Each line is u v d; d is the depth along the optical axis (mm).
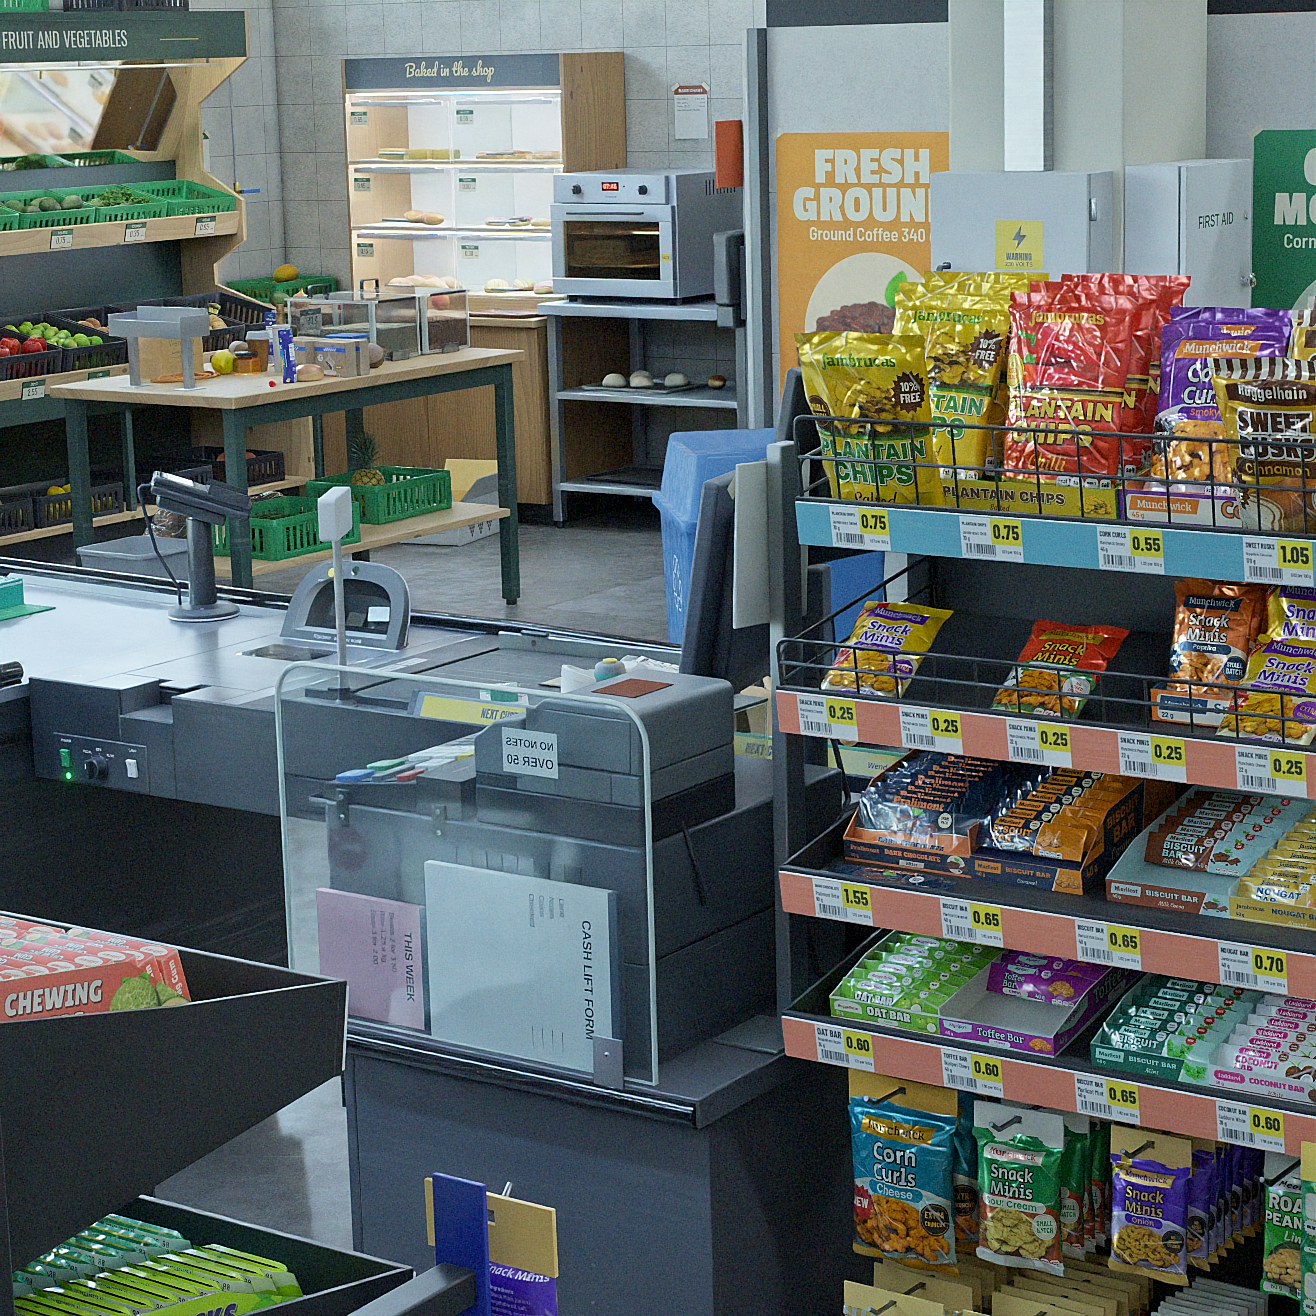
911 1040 3061
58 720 4598
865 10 7546
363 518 9484
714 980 3399
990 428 2916
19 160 11301
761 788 3507
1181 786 3222
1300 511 2769
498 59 11348
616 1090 3267
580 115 11303
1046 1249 3120
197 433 12243
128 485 11131
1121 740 2858
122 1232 1644
